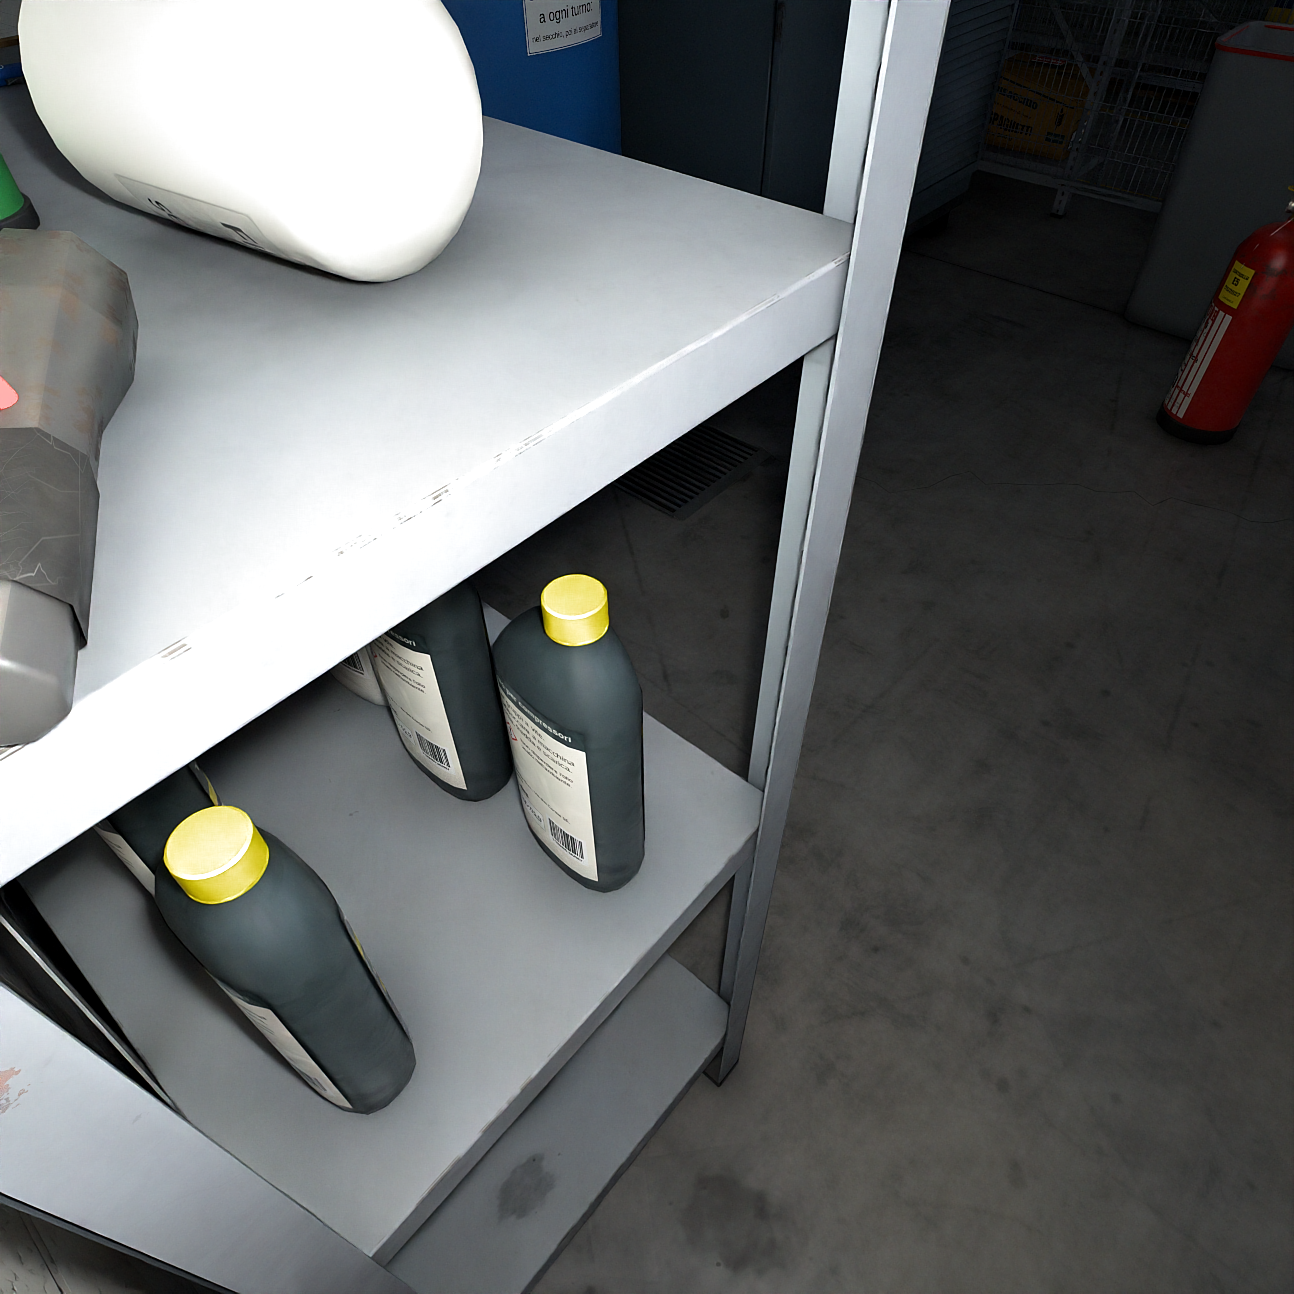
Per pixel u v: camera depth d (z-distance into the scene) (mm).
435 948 554
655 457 1876
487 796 625
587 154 402
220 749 664
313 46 239
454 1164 472
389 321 289
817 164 1962
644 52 1886
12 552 167
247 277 313
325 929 367
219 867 322
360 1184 464
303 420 248
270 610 200
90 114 281
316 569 205
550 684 443
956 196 2592
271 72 238
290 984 360
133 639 188
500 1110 489
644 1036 902
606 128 1626
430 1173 468
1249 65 1836
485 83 1426
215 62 245
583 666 432
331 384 261
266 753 661
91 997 1003
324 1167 470
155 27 255
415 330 285
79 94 279
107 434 243
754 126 1810
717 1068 1009
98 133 285
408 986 538
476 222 347
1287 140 1865
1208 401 1839
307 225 264
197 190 277
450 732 564
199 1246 302
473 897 578
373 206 265
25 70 288
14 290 219
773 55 1703
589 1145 833
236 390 259
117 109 273
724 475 1826
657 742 666
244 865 329
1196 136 1967
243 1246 326
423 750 605
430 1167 470
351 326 287
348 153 252
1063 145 2712
